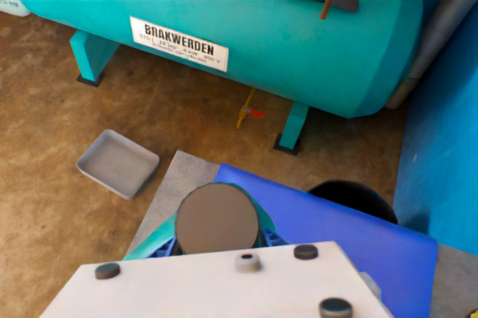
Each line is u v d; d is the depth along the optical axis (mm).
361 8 1187
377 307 75
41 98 1716
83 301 87
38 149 1596
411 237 594
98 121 1684
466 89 1290
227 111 1765
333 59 1224
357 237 588
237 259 94
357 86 1251
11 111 1671
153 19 1314
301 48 1233
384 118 1820
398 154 1731
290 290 84
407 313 544
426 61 1583
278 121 1762
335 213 602
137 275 97
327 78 1263
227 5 1235
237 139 1698
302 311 76
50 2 1402
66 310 84
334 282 85
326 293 81
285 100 1823
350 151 1717
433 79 1644
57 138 1628
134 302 84
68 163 1577
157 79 1819
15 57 1812
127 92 1770
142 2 1290
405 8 1195
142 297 86
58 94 1733
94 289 92
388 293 555
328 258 97
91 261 1401
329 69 1244
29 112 1676
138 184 1555
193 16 1270
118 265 99
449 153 1253
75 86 1762
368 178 1660
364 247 583
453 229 1068
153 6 1287
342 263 94
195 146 1664
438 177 1273
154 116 1720
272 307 78
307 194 620
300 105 1525
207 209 172
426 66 1614
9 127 1634
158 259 105
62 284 1356
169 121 1714
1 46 1836
